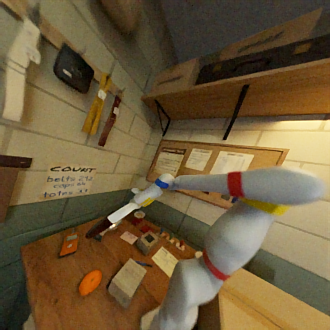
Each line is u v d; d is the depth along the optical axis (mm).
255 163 541
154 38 624
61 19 339
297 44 337
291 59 340
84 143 526
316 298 407
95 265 424
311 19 331
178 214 724
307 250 433
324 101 398
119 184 842
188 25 644
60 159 471
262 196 155
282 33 366
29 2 287
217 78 443
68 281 355
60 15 334
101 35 429
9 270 468
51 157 443
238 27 603
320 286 406
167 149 819
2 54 283
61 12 334
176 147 783
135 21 421
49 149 429
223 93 470
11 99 289
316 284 412
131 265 414
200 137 718
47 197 482
